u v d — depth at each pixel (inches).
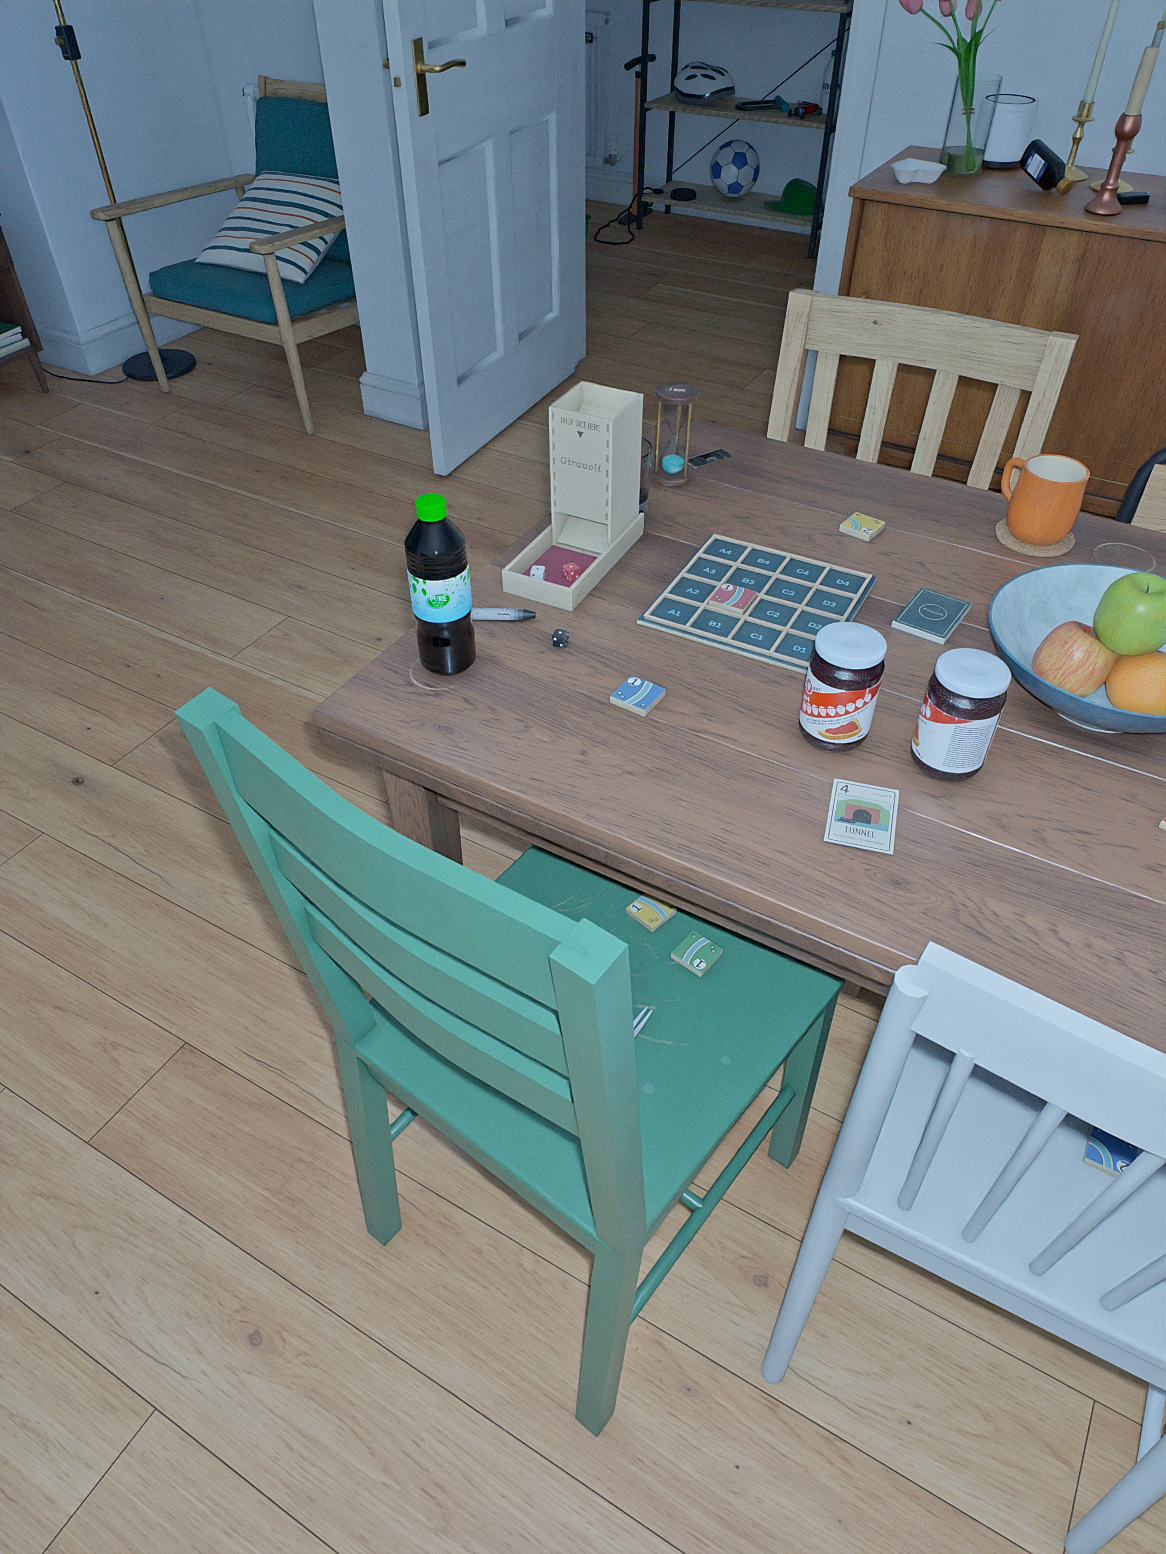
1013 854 37.79
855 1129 35.51
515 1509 47.69
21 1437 49.85
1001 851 37.90
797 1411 50.54
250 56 137.72
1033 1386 51.31
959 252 94.05
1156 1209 39.62
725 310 158.97
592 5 182.41
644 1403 50.82
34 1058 64.86
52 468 122.12
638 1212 36.89
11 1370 51.98
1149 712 41.05
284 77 137.02
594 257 177.50
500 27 103.53
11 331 131.79
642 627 48.20
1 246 124.79
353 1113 49.20
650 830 38.72
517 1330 53.26
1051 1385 51.33
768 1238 56.62
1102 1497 47.95
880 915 35.75
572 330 137.04
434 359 110.58
